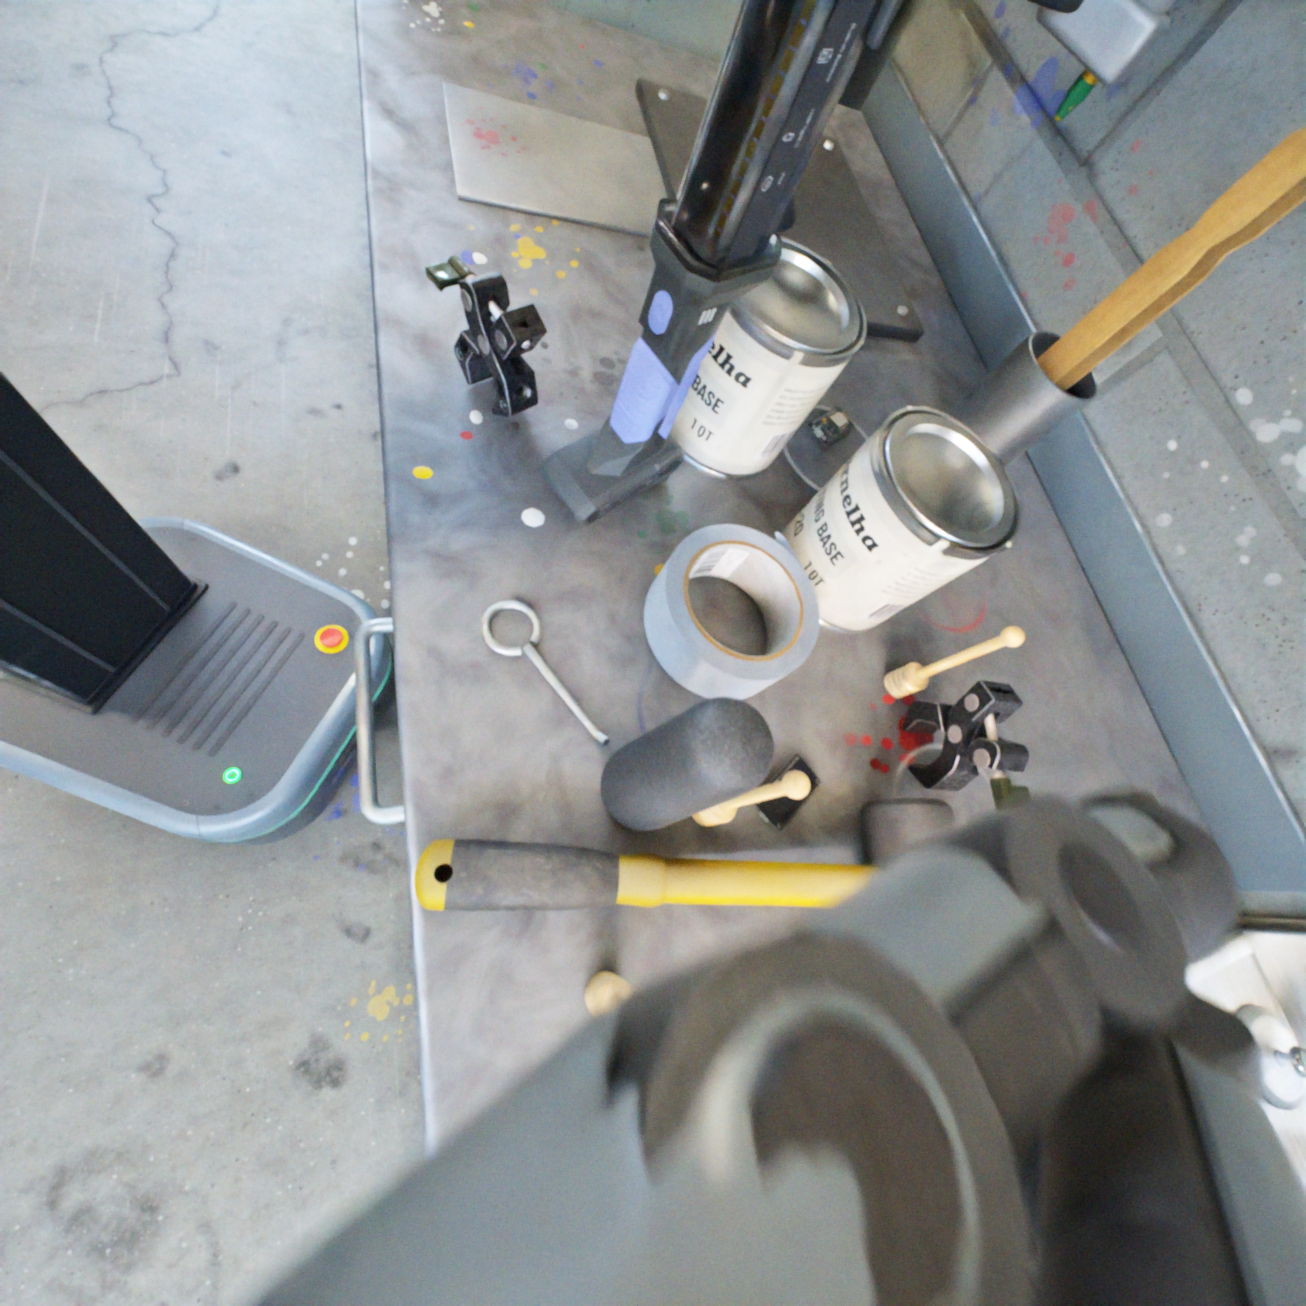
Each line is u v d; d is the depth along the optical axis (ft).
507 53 1.865
